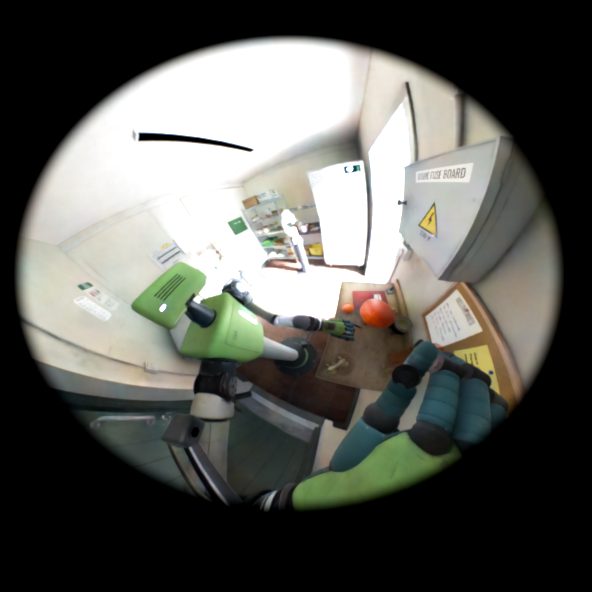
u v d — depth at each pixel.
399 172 0.576
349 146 0.928
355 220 1.356
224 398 0.150
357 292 0.649
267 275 2.723
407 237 0.287
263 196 1.860
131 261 0.754
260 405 0.659
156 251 0.955
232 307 0.378
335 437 0.255
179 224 1.233
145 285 0.917
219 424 0.090
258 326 0.494
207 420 0.089
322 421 0.473
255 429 0.322
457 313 0.134
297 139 0.787
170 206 1.043
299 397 0.724
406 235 0.292
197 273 0.242
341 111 0.318
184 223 1.295
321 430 0.379
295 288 2.105
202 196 1.417
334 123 0.494
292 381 0.887
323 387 0.764
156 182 0.579
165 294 0.166
